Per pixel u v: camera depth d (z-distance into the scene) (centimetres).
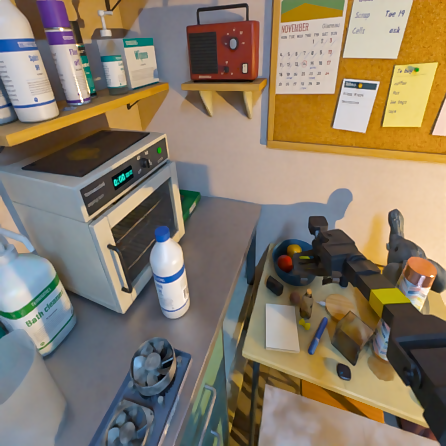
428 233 88.2
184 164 113.6
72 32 62.2
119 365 56.4
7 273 50.6
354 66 73.5
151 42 88.9
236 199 111.8
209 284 73.6
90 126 86.9
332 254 45.7
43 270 54.8
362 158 85.0
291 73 80.1
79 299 71.7
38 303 54.2
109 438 44.5
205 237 91.1
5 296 49.2
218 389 76.3
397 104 73.5
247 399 133.3
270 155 96.6
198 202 110.9
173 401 50.1
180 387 50.1
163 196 84.5
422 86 69.7
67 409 50.1
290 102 84.4
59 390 52.9
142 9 89.4
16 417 49.4
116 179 58.3
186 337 60.9
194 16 84.2
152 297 70.9
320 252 55.5
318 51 74.9
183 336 61.1
